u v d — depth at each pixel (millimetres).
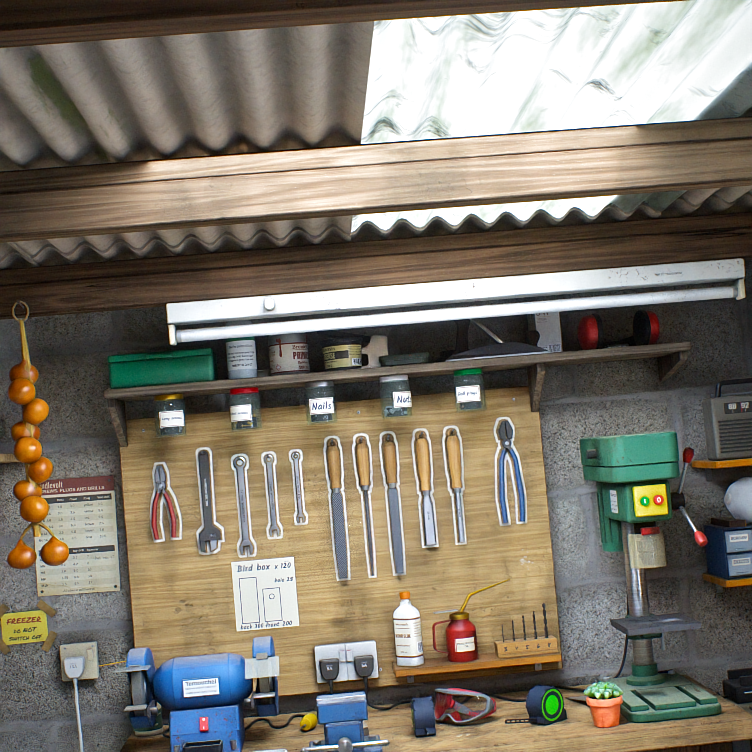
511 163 1871
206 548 2968
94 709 2991
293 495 2985
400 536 2964
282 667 2959
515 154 1877
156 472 2964
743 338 3117
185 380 2839
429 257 2615
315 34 1417
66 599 3003
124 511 2965
